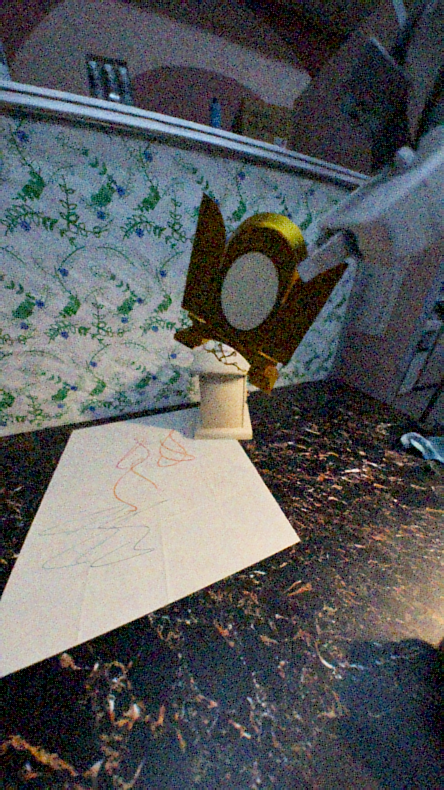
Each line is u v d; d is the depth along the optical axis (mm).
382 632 277
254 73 1120
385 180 176
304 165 580
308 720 216
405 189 110
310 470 539
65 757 193
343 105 150
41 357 589
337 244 176
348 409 813
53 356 599
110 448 603
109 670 247
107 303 589
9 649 258
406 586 323
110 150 451
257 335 275
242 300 259
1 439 629
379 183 184
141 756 196
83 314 580
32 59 854
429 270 792
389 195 125
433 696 226
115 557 359
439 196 110
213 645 269
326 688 236
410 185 109
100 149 445
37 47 842
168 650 264
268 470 538
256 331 273
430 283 798
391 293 941
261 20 1021
